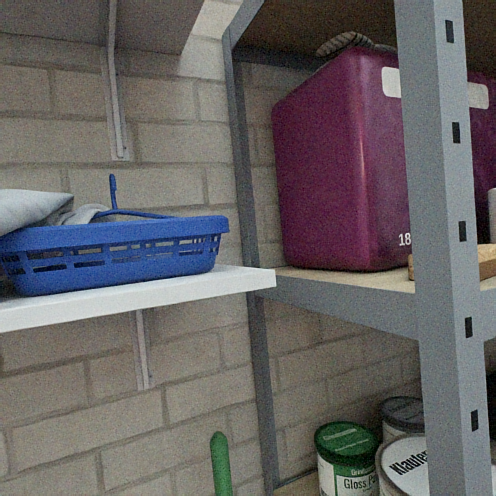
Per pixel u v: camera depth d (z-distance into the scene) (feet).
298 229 1.832
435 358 0.914
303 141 1.711
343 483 1.847
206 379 2.000
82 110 1.725
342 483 1.850
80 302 0.928
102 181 1.765
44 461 1.665
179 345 1.934
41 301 0.942
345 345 2.420
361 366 2.481
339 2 1.729
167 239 1.178
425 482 1.439
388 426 2.193
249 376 2.114
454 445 0.890
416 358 2.712
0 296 1.174
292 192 1.845
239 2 2.073
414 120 0.895
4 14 1.467
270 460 2.127
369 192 1.416
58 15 1.505
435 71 0.829
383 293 1.065
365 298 1.140
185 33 1.723
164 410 1.902
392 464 1.565
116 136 1.743
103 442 1.774
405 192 1.493
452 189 0.846
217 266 1.558
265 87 2.148
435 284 0.890
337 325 2.390
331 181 1.557
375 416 2.539
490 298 0.920
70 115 1.703
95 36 1.677
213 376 2.018
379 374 2.553
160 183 1.886
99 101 1.757
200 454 1.988
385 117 1.439
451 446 0.898
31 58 1.634
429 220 0.886
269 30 1.909
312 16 1.821
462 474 0.877
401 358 2.645
